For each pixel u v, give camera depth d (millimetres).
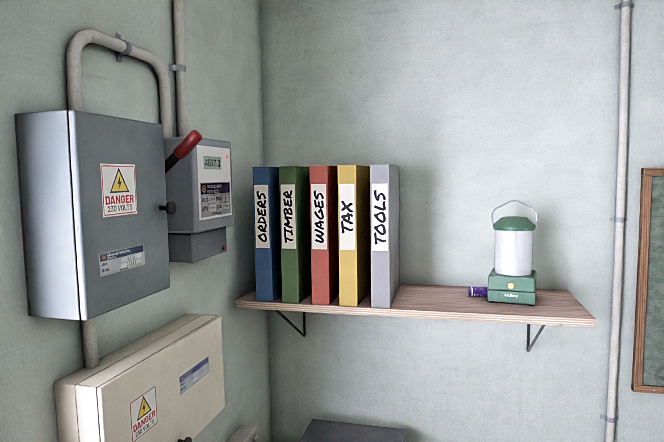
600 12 1225
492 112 1311
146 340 887
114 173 688
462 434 1412
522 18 1272
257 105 1434
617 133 1241
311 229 1184
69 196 626
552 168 1287
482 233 1346
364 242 1251
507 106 1301
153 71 938
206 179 973
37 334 677
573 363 1318
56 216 634
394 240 1250
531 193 1305
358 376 1475
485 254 1349
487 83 1308
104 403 690
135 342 876
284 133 1461
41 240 644
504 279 1170
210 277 1166
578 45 1245
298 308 1205
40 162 633
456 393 1405
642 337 1251
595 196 1267
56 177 628
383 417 1467
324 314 1483
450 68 1328
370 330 1452
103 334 808
